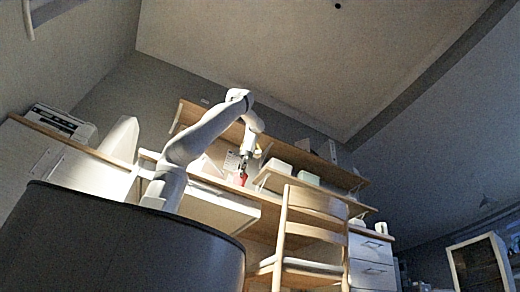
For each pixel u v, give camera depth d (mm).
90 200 284
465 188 3359
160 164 573
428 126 2522
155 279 230
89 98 1643
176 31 2114
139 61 2139
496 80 1813
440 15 1546
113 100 1742
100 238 250
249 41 2125
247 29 2031
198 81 2343
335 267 950
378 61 2048
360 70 2166
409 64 1990
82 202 281
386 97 2325
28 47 843
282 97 2591
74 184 879
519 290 1332
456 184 3310
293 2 1774
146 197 496
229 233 1263
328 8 1761
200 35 2129
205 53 2282
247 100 918
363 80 2246
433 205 3914
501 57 1611
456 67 1865
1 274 195
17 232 237
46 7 939
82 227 257
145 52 2248
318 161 2075
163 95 2019
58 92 1265
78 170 921
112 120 1637
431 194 3633
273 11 1864
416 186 3507
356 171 2426
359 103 2476
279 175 1745
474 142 2544
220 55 2282
